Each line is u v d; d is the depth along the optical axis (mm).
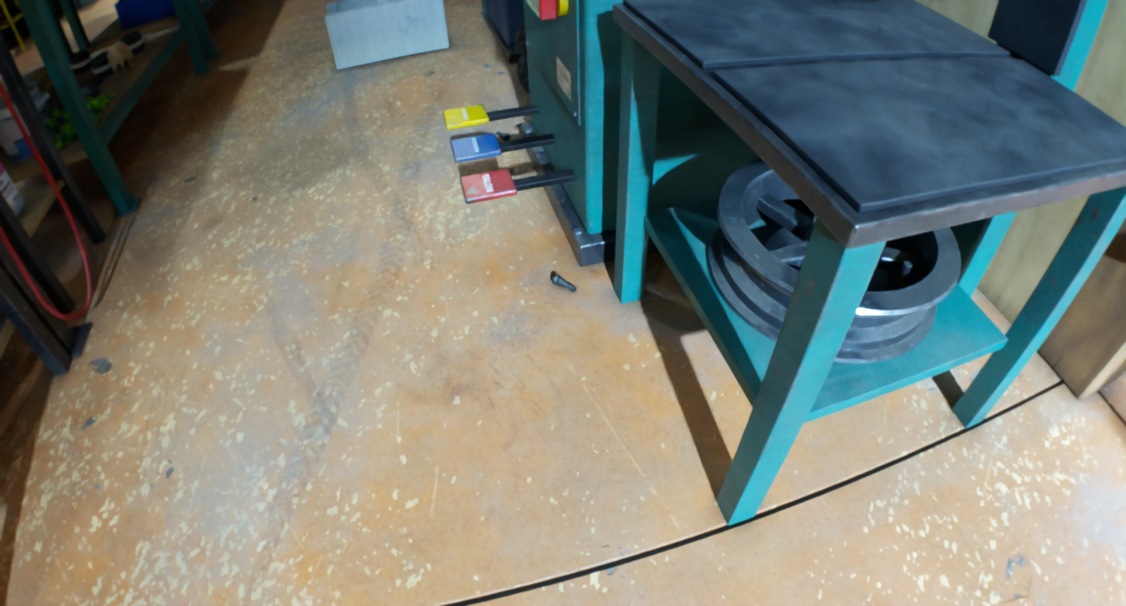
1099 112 495
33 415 833
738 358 680
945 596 616
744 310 723
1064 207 775
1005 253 922
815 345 461
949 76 525
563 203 1125
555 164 1175
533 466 787
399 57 1846
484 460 795
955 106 473
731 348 691
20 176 1101
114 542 681
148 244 1175
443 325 976
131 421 833
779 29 597
